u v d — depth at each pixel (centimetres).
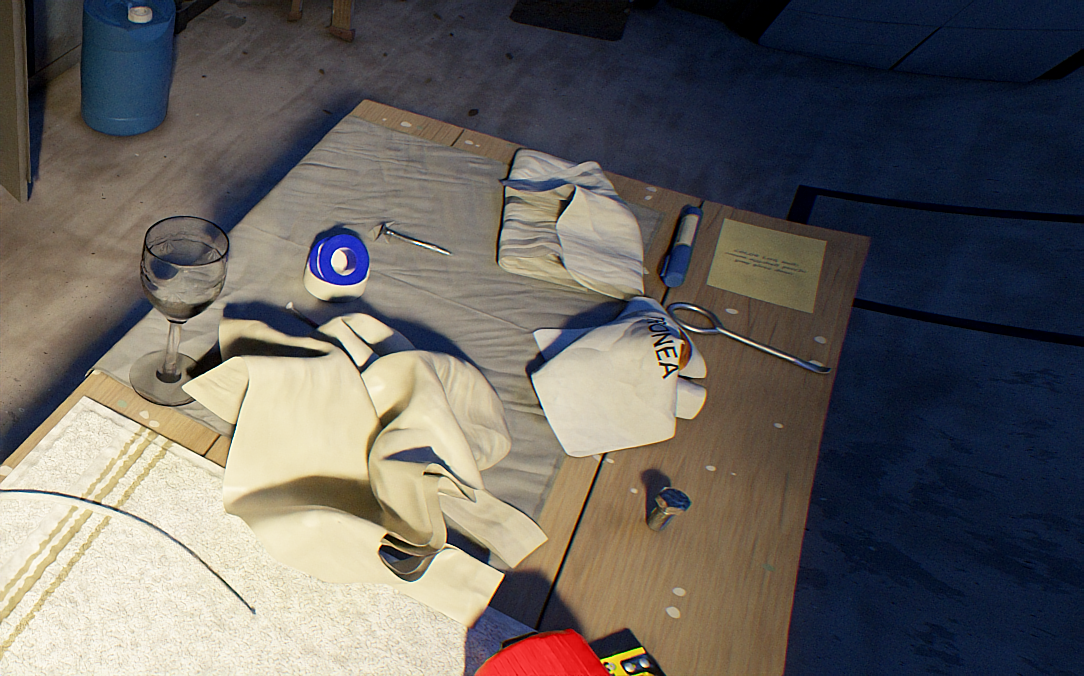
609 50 290.6
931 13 264.8
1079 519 160.9
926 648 143.4
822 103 260.4
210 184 239.8
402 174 97.8
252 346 69.6
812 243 87.4
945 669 141.4
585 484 67.2
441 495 66.1
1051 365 185.1
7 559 63.1
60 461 69.4
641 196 94.0
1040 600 150.3
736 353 76.9
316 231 90.8
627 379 69.8
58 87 281.5
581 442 69.6
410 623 59.0
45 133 261.4
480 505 65.5
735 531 64.0
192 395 71.0
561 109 263.7
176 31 305.8
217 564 62.5
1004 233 214.1
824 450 169.8
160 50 243.4
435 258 87.1
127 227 226.8
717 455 68.9
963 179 229.7
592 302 81.9
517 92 271.6
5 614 60.1
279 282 85.1
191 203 233.6
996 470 167.3
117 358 77.8
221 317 81.6
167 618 59.6
